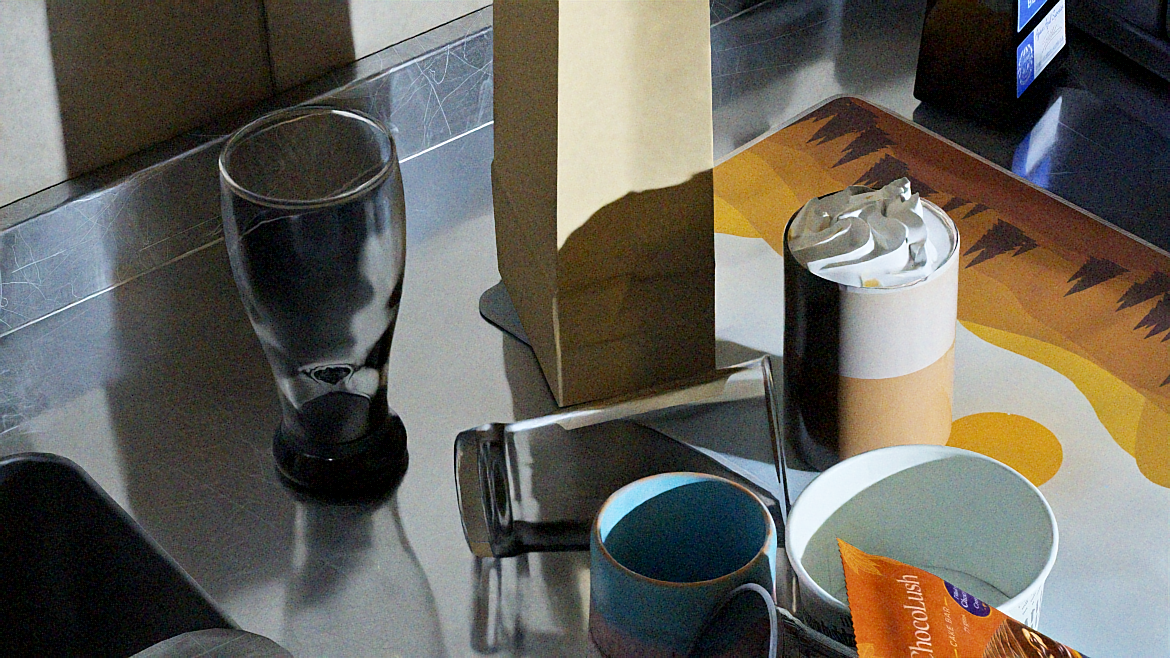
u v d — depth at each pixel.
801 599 1.292
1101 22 1.696
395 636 1.344
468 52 1.641
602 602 1.241
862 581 1.189
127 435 1.466
